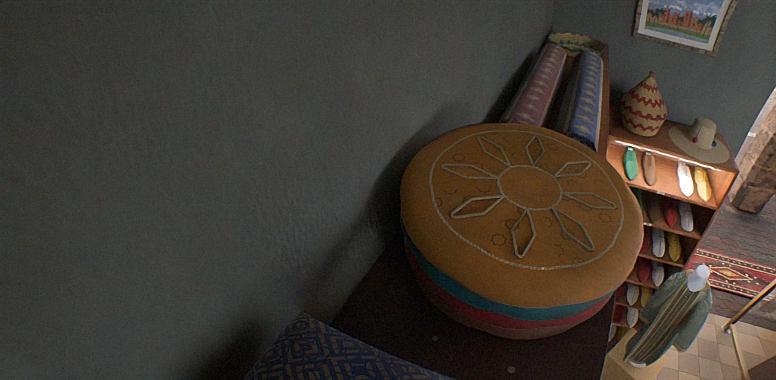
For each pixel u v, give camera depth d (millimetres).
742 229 3589
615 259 394
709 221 1749
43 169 150
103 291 192
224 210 288
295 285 402
